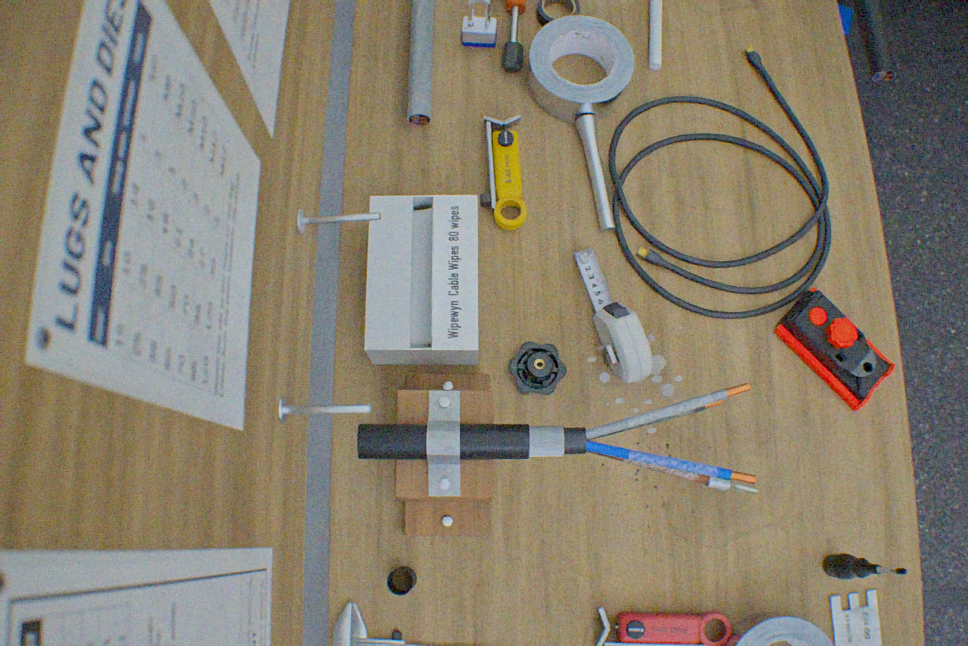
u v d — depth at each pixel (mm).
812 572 790
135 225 273
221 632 360
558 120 925
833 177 910
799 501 810
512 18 942
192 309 335
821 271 878
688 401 671
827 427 831
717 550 797
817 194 897
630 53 896
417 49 906
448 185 902
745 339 857
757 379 845
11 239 192
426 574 791
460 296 790
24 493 197
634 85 939
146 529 281
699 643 761
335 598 784
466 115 926
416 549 797
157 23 284
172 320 311
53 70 210
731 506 809
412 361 831
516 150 887
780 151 918
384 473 818
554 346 838
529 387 826
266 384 467
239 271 407
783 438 828
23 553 193
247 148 418
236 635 384
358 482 815
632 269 877
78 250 229
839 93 941
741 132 924
